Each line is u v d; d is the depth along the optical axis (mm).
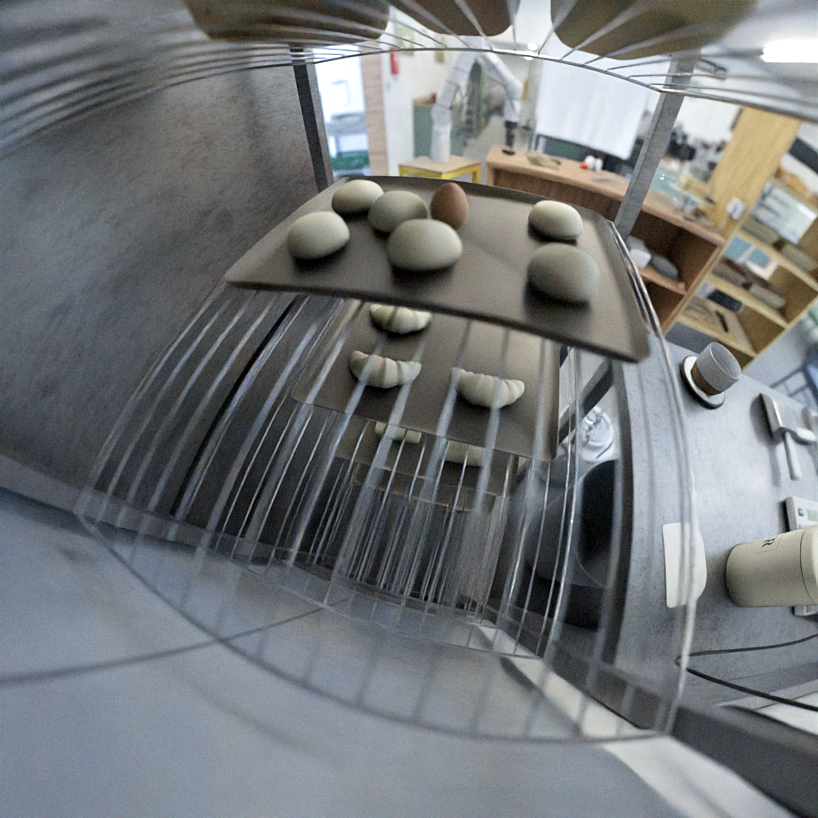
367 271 260
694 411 399
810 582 125
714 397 405
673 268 1293
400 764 107
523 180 1434
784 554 173
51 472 137
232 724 97
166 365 307
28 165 73
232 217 333
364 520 1198
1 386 108
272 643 241
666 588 268
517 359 481
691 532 139
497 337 506
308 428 765
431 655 373
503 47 5529
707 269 1059
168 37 104
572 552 140
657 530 310
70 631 81
